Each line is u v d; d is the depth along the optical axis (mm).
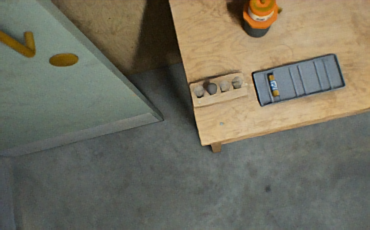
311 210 1569
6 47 637
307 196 1580
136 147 1717
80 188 1719
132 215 1666
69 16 1104
